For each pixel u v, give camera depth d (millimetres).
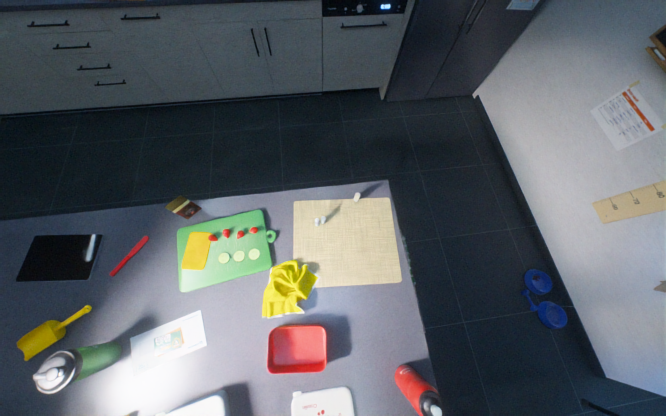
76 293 821
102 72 1792
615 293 1430
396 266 895
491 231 1921
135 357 759
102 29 1524
